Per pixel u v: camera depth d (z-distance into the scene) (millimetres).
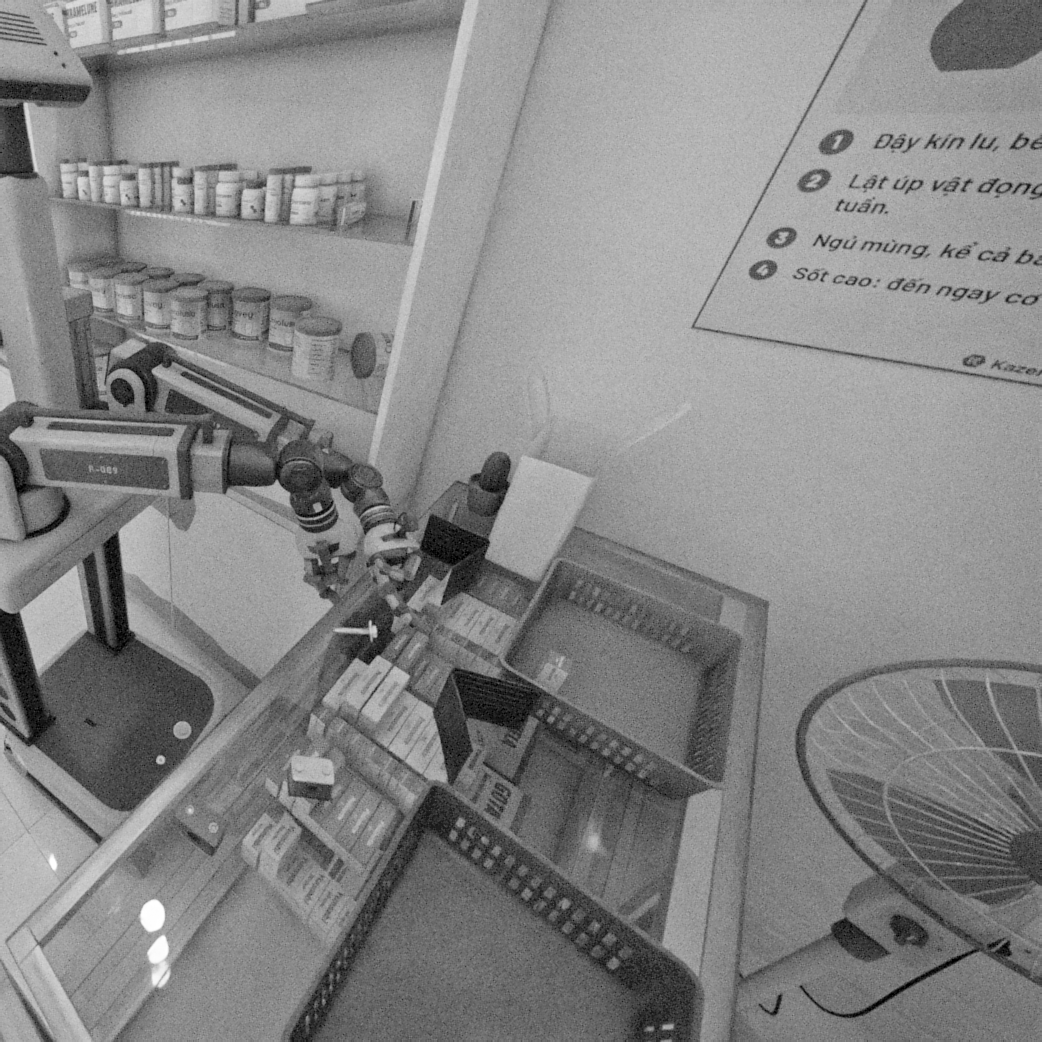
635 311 922
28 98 685
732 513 937
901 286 712
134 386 960
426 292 922
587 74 849
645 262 888
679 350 901
